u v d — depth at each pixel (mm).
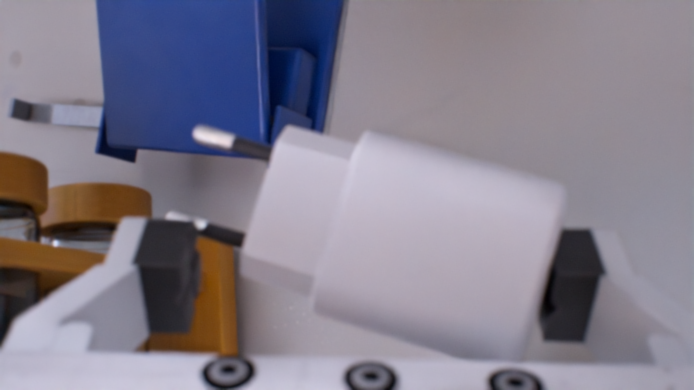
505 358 156
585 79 380
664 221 356
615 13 378
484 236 157
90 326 147
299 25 442
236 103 403
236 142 182
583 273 162
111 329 161
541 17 393
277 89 418
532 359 374
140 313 168
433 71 415
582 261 165
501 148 394
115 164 503
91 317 155
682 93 360
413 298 157
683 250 352
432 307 157
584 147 376
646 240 359
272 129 400
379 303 158
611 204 367
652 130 364
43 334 145
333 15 433
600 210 369
